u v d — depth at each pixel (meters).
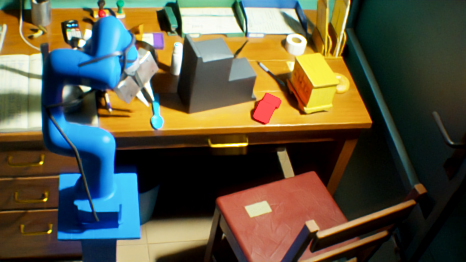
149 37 2.081
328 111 1.986
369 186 2.294
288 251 1.642
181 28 2.126
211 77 1.797
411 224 1.964
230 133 1.917
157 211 2.541
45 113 1.382
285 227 2.010
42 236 2.128
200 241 2.472
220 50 1.777
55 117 1.401
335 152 2.152
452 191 1.659
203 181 2.689
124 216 1.635
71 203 1.635
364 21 2.334
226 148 2.659
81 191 1.575
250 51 2.137
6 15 2.078
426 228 1.798
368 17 2.297
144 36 2.081
